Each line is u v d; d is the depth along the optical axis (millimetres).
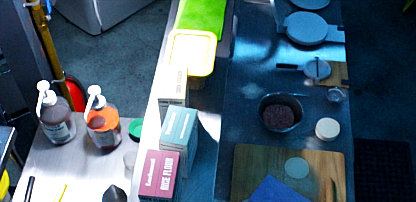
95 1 3038
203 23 1500
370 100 2974
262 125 1842
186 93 1192
